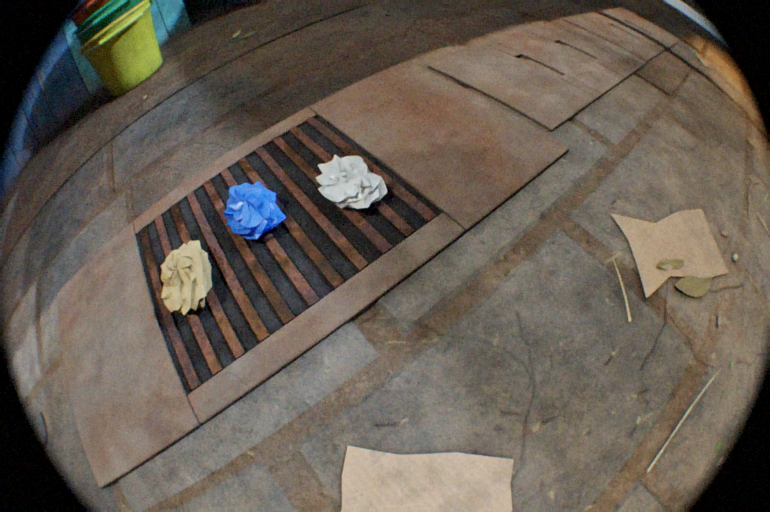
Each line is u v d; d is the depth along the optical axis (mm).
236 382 299
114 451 254
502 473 236
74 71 807
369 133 472
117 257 408
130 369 312
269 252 384
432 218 380
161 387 299
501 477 234
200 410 285
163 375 307
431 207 393
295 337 320
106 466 241
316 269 365
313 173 440
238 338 328
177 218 430
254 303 350
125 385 301
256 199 384
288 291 354
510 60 567
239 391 294
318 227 395
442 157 430
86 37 564
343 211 398
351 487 243
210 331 336
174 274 335
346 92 543
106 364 316
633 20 769
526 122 457
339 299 338
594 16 744
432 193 399
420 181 411
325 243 382
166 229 428
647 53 611
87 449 250
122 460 249
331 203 413
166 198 458
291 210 415
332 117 505
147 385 301
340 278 350
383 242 369
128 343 330
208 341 326
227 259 386
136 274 385
